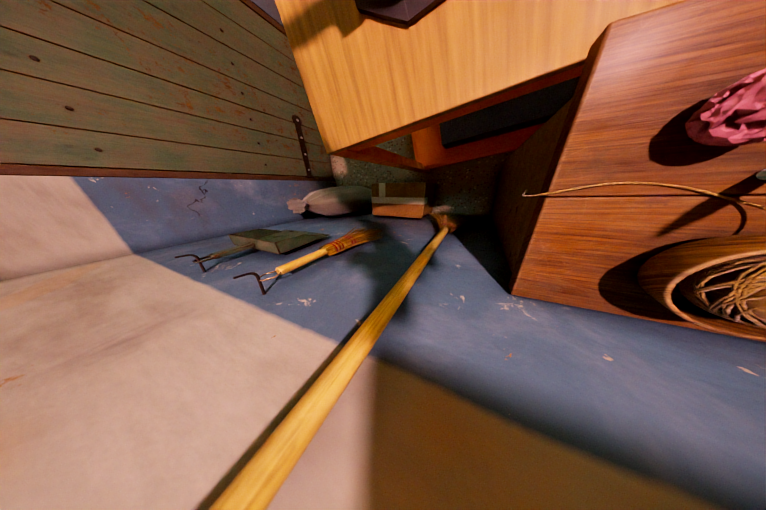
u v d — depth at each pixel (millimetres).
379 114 297
